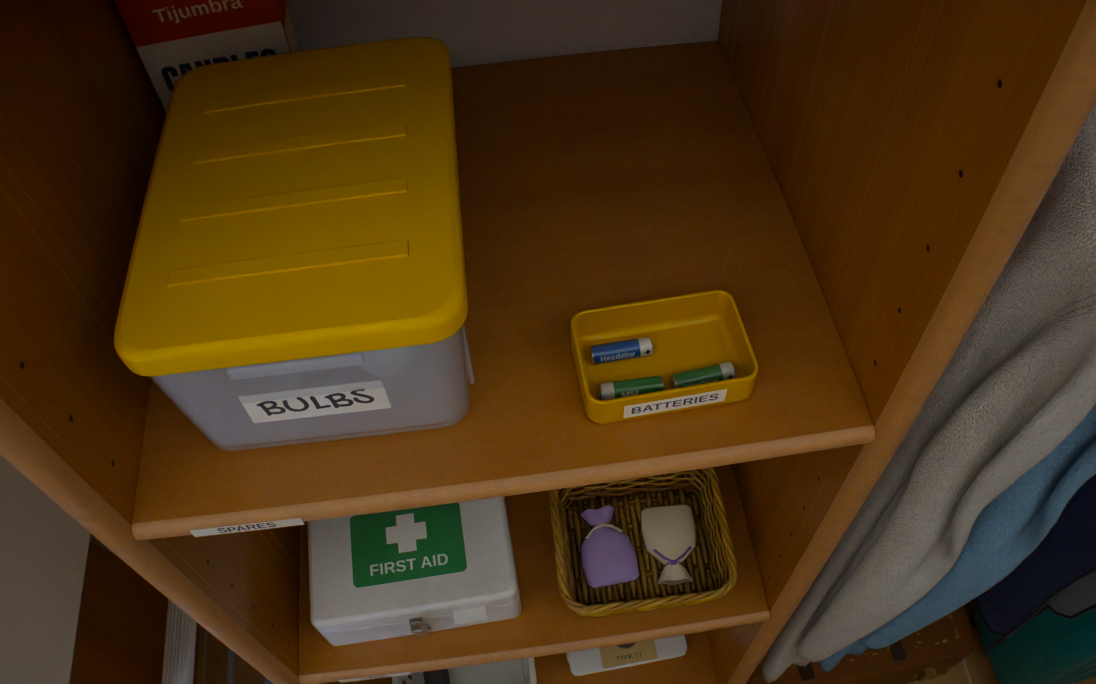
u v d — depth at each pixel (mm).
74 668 1331
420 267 549
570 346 692
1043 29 372
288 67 677
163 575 672
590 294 722
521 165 813
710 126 835
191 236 575
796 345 684
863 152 594
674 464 632
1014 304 566
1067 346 528
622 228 762
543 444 643
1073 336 518
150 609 1651
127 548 620
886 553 811
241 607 829
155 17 687
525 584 1037
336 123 634
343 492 627
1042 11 370
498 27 884
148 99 747
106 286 627
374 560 972
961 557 849
